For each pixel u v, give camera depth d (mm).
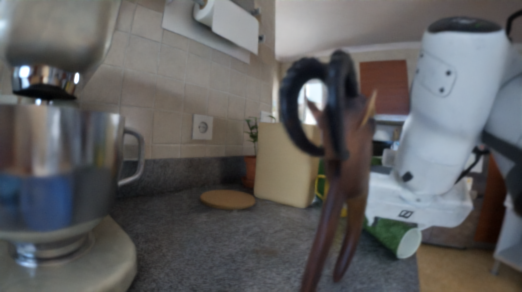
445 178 144
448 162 134
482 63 77
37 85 135
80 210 142
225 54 738
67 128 124
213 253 280
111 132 171
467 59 85
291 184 523
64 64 145
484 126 110
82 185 140
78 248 175
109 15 154
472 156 1198
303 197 497
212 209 471
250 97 866
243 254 282
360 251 275
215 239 325
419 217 217
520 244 682
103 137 159
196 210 455
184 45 603
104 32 154
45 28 111
